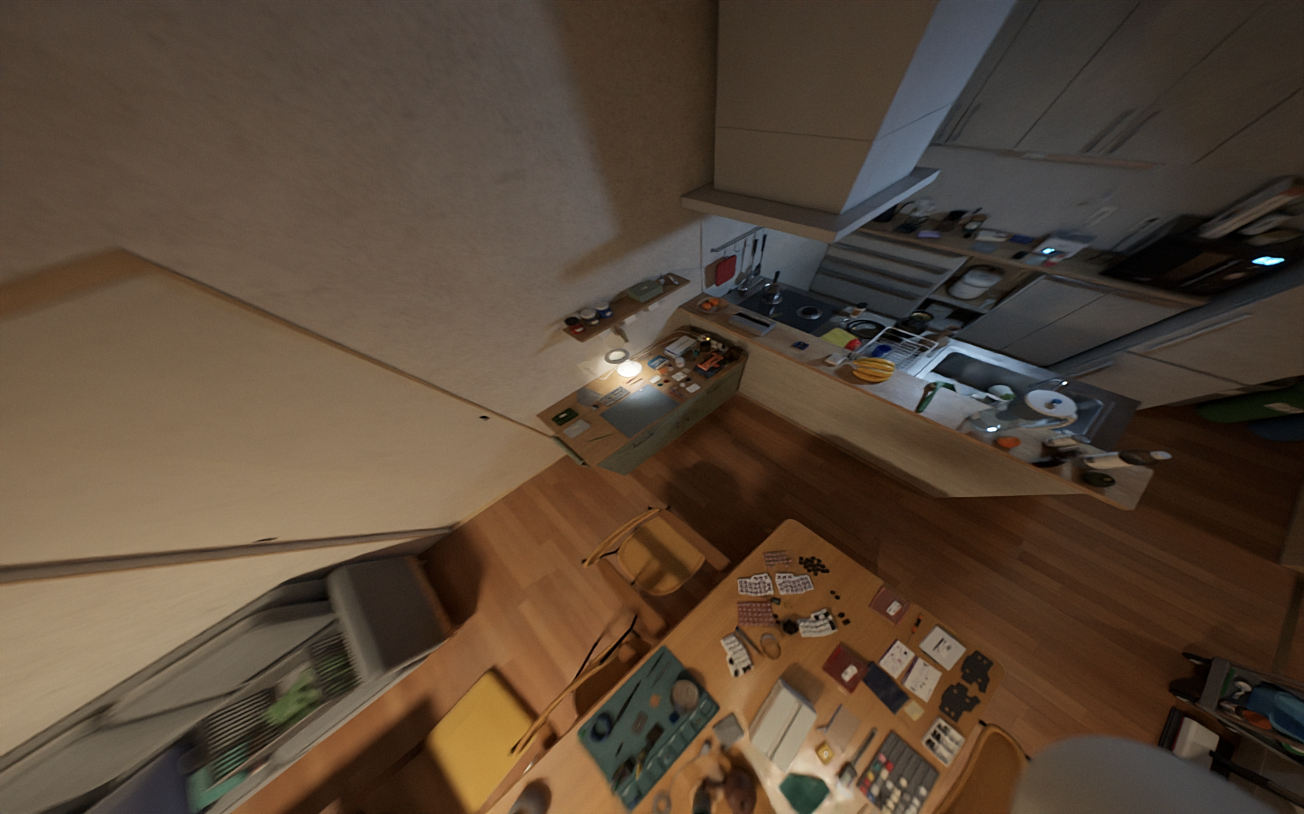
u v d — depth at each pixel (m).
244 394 0.782
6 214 0.437
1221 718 1.159
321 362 0.838
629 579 1.775
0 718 0.998
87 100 0.416
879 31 0.620
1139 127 1.279
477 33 0.582
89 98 0.415
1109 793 0.284
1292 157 1.152
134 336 0.601
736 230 1.555
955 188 1.999
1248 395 1.813
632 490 2.088
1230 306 1.403
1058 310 1.913
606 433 1.534
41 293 0.503
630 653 1.133
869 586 1.099
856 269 2.547
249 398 0.795
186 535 0.979
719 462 2.141
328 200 0.619
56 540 0.779
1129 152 1.359
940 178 2.005
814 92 0.760
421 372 1.034
